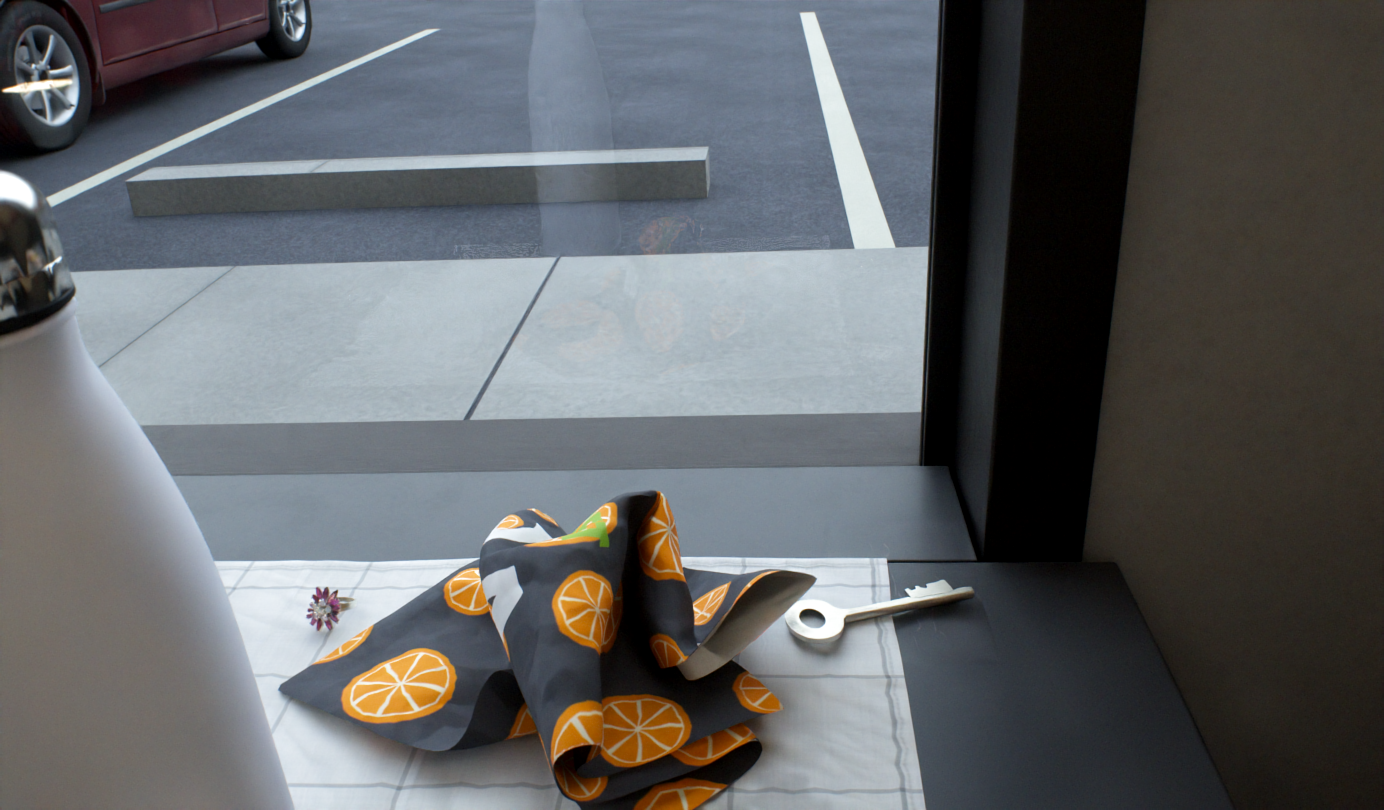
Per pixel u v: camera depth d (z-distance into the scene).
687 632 0.426
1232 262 0.473
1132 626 0.478
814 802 0.395
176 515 0.256
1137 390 0.502
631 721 0.410
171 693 0.251
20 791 0.243
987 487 0.518
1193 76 0.440
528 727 0.426
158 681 0.247
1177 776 0.396
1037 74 0.432
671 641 0.418
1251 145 0.451
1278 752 0.591
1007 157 0.459
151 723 0.248
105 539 0.235
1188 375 0.497
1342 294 0.476
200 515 0.607
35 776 0.241
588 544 0.408
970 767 0.407
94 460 0.234
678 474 0.623
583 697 0.359
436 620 0.496
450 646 0.477
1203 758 0.404
